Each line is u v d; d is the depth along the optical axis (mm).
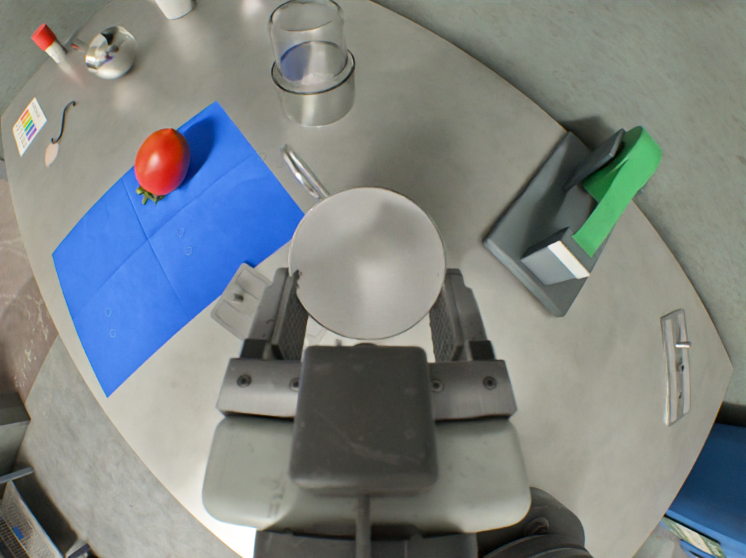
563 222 274
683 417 261
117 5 352
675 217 271
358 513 56
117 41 248
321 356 74
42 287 258
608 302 281
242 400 86
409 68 318
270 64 313
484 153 302
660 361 273
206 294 267
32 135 293
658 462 251
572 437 257
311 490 57
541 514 201
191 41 322
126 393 248
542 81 297
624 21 161
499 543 196
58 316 255
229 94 305
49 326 1067
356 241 190
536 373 267
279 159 292
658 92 189
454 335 114
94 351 252
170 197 281
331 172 291
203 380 255
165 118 298
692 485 301
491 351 106
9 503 655
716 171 184
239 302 258
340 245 184
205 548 947
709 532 203
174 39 323
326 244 172
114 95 305
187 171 287
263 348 106
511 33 270
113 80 310
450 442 77
